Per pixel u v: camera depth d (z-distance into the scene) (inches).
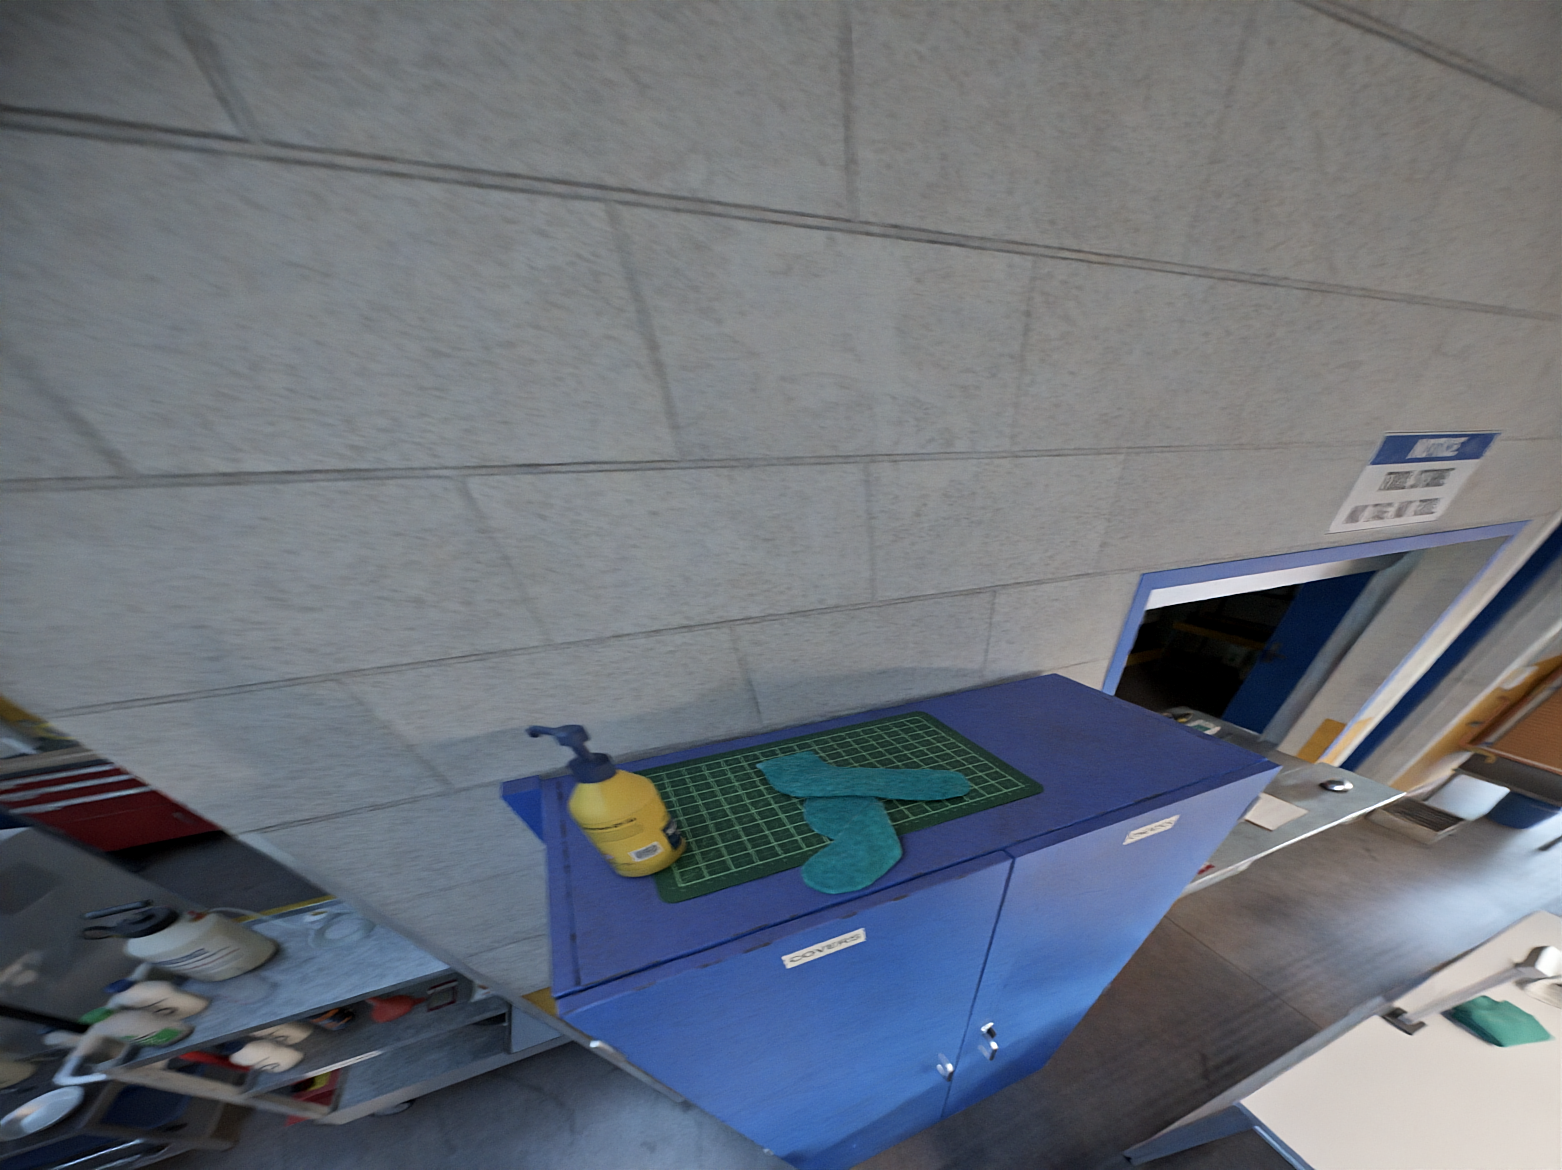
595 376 17.57
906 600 28.82
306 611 18.70
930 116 16.60
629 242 15.85
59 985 74.48
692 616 24.54
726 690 28.07
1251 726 128.10
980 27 15.76
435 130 13.25
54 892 76.02
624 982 16.17
